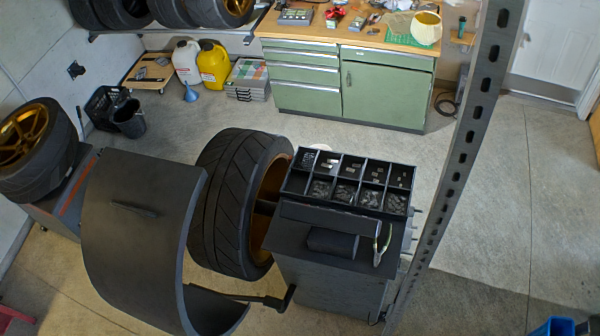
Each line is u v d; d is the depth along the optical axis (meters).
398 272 1.563
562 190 2.395
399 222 1.496
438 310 2.055
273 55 2.576
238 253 1.488
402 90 2.479
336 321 2.099
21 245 2.617
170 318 1.038
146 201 1.020
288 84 2.722
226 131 1.696
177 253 0.968
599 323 1.300
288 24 2.407
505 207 2.393
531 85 2.888
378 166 1.669
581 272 2.006
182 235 0.981
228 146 1.592
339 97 2.718
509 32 0.368
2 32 2.136
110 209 1.041
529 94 2.971
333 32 2.314
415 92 2.455
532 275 2.071
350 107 2.766
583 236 2.152
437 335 1.964
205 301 1.613
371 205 1.537
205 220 1.486
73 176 2.165
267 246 1.498
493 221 2.345
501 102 2.972
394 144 2.823
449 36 2.699
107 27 2.768
